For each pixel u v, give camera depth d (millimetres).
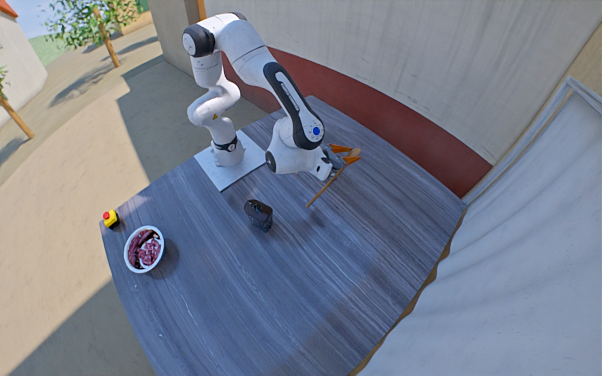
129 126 2599
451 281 547
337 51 1361
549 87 462
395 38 996
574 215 171
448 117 1060
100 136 2521
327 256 797
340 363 573
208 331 625
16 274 1139
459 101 945
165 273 734
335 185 987
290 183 990
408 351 434
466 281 463
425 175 1034
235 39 437
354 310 679
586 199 151
